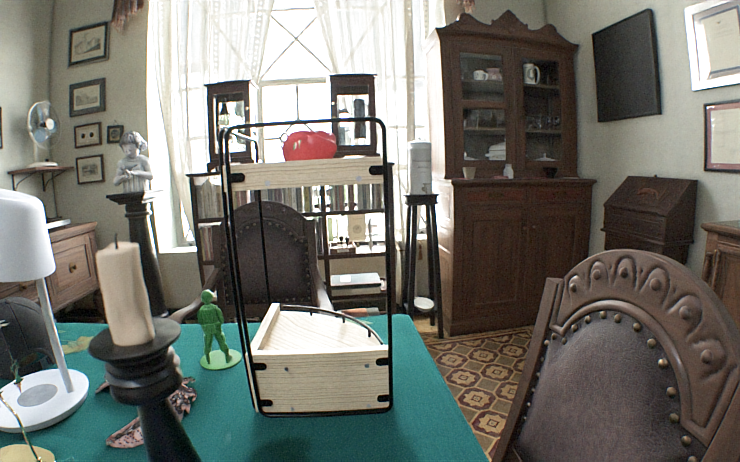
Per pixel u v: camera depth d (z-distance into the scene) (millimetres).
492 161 2279
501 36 2111
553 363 501
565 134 2301
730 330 243
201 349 673
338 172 424
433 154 2486
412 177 2120
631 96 1747
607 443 351
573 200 2211
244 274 1391
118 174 2009
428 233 2286
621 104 1842
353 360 467
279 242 1403
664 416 291
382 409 482
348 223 2705
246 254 1390
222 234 1395
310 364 464
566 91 2248
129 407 464
